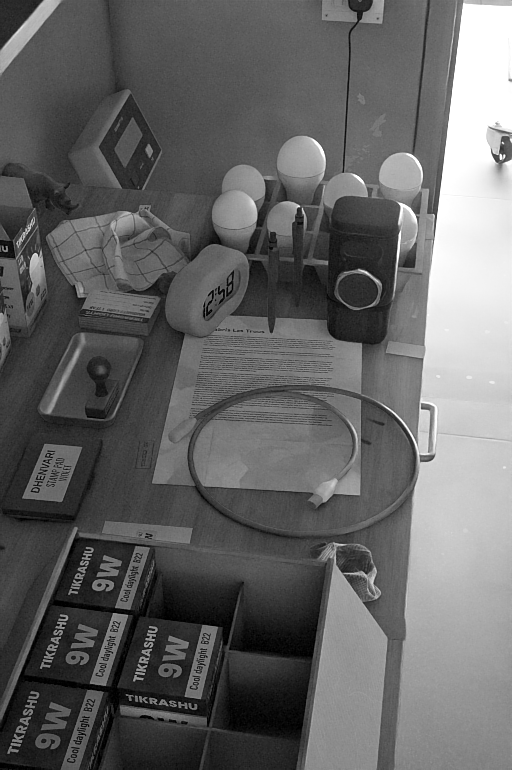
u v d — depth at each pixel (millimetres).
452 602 2016
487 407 2446
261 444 1158
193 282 1252
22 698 769
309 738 738
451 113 3608
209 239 1393
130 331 1309
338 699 799
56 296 1373
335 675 807
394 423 1186
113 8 2031
